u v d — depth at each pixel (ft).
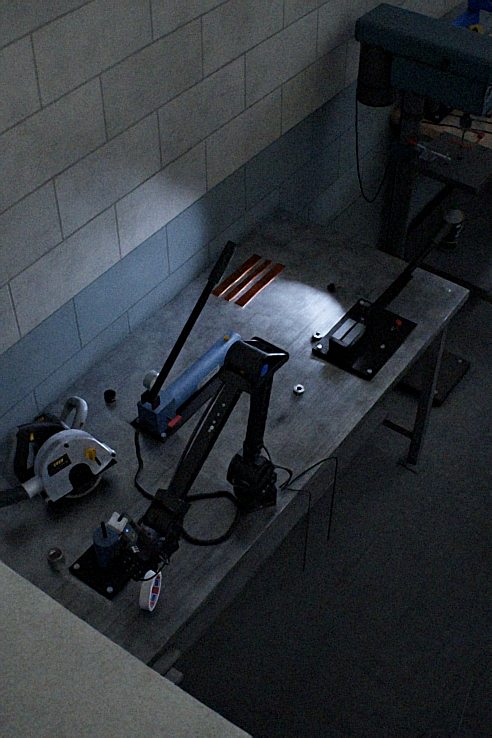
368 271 10.331
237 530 8.015
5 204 7.313
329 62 10.576
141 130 8.325
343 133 11.667
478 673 10.152
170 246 9.565
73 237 8.209
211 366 9.047
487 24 14.133
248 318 9.818
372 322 9.686
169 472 8.444
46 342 8.551
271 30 9.307
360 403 9.005
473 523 11.560
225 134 9.480
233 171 9.925
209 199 9.780
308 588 10.952
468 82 9.798
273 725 9.771
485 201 15.128
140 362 9.386
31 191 7.497
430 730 9.698
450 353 13.395
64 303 8.521
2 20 6.416
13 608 2.750
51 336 8.574
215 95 9.024
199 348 9.518
